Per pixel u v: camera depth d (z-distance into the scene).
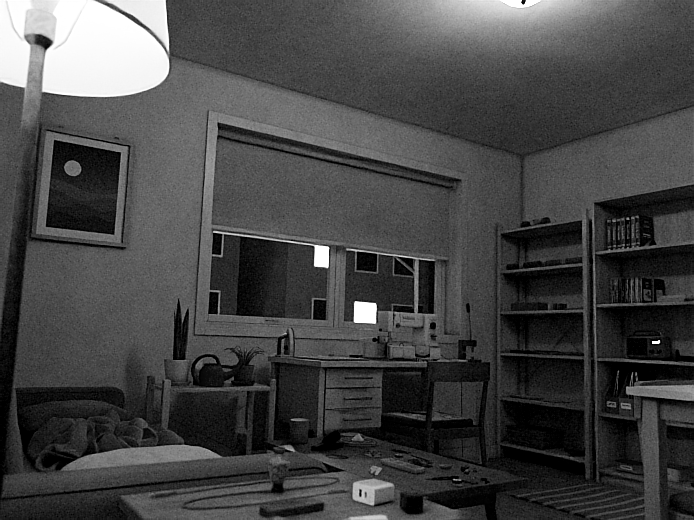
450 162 4.671
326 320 4.133
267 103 3.830
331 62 3.521
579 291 4.551
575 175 4.679
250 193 3.816
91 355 3.135
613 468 3.955
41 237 3.031
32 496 1.033
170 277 3.396
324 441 2.456
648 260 4.097
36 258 3.032
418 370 4.113
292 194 3.985
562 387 4.594
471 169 4.792
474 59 3.423
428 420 3.084
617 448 4.059
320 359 3.126
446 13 2.954
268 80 3.798
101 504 1.080
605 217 4.203
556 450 4.375
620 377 3.955
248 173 3.823
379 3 2.886
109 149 3.264
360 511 1.016
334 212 4.154
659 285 3.919
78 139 3.181
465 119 4.347
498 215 4.919
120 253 3.258
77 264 3.135
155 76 1.013
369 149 4.248
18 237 0.840
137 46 1.042
